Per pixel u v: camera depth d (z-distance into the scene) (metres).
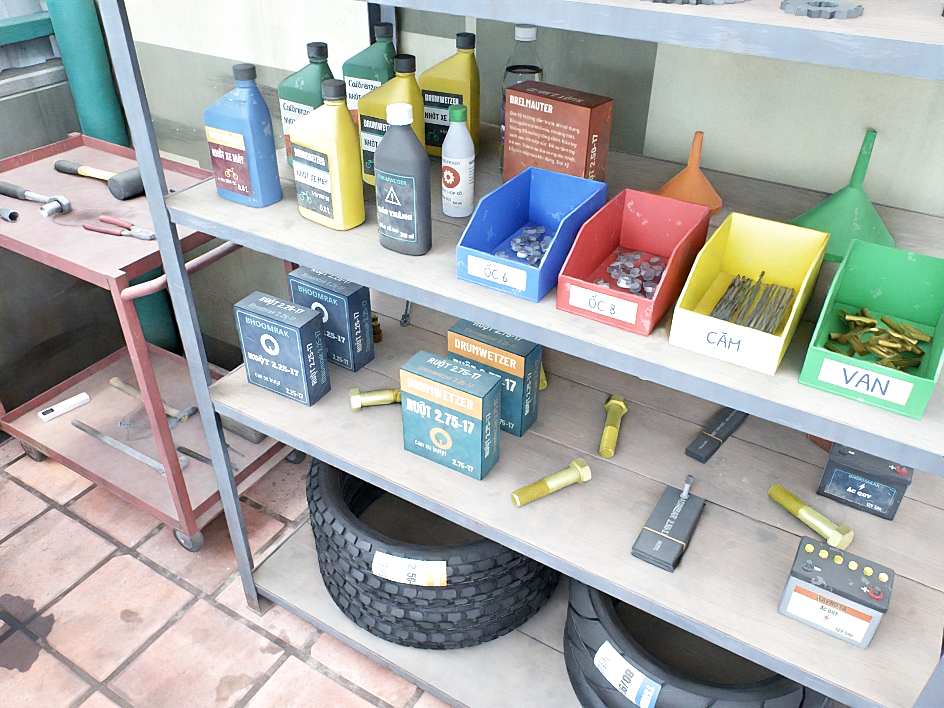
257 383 1.435
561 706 1.474
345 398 1.414
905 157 1.198
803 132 1.257
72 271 1.456
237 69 1.082
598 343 0.891
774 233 0.963
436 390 1.185
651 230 1.049
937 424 0.775
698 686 1.246
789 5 0.676
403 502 1.911
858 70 1.174
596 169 1.142
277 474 2.131
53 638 1.698
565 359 1.523
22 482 2.098
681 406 1.404
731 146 1.328
